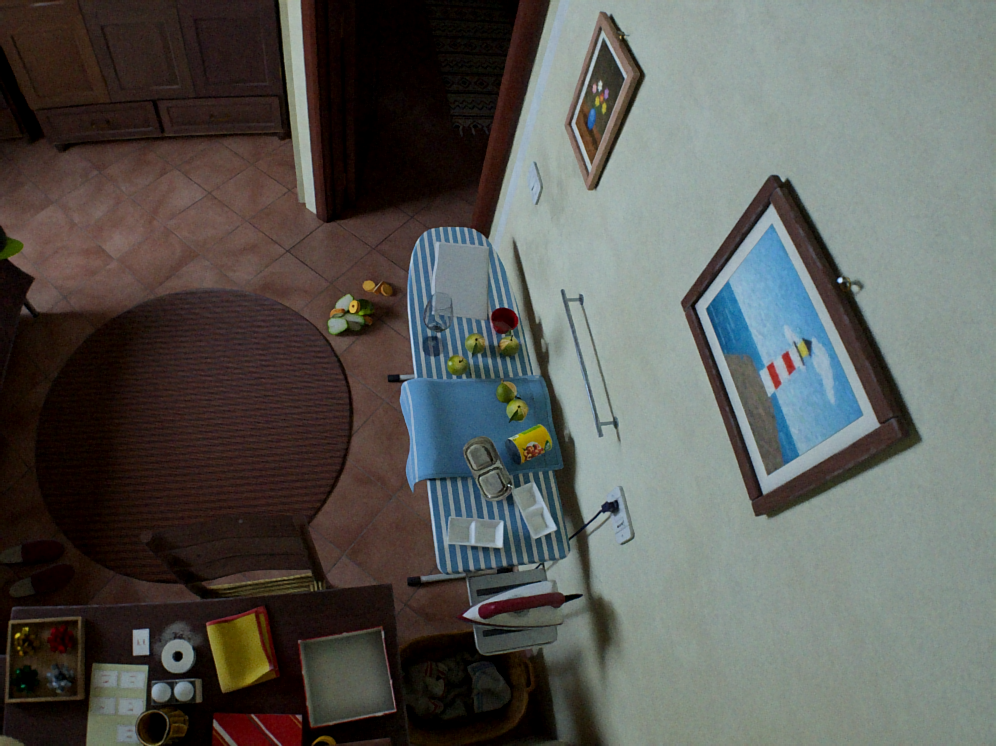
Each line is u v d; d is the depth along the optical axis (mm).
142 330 2499
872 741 594
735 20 785
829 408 666
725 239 836
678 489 1055
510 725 1772
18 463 2114
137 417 2303
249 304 2658
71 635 1237
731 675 893
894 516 586
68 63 2457
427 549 2262
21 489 2069
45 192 2789
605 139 1210
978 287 475
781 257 733
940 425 527
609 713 1393
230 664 1288
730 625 899
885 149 566
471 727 1895
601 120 1242
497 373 1704
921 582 546
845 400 639
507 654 1970
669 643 1097
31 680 1159
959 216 488
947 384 517
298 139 2657
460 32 4079
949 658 503
